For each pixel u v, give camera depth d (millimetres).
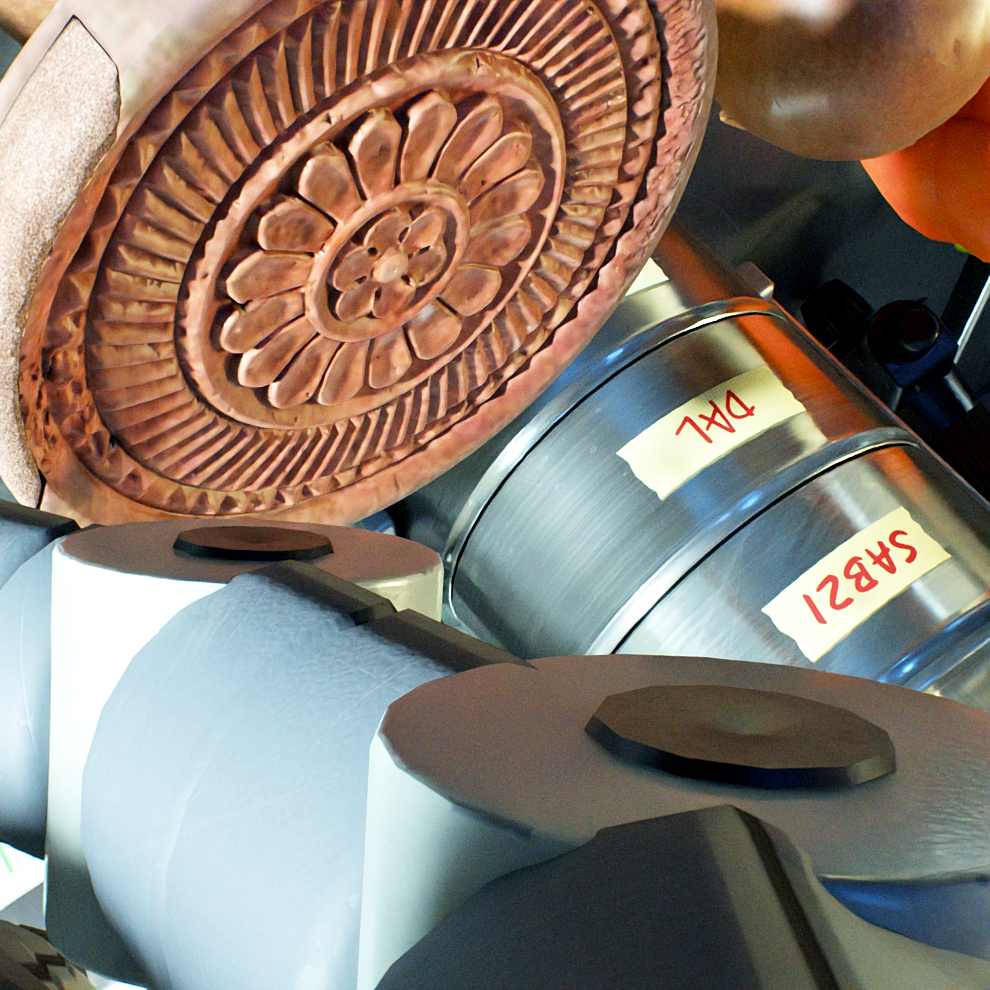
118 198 166
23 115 157
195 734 61
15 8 231
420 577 77
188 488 217
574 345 251
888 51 303
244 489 225
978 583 327
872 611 320
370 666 57
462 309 224
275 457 223
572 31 194
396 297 211
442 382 237
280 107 171
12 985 94
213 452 211
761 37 310
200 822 57
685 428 345
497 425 254
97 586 73
